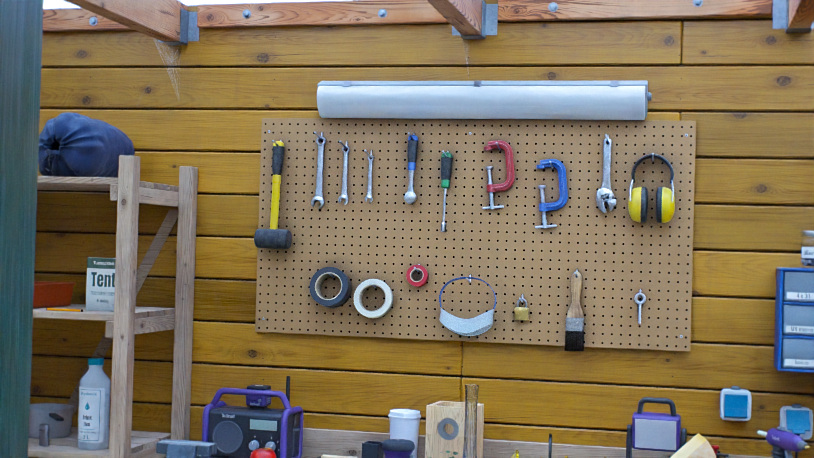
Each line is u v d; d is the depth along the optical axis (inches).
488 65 144.70
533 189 141.98
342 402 147.26
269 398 146.15
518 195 142.33
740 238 137.82
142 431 152.03
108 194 154.28
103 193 154.49
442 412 136.87
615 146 140.09
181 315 149.85
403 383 145.72
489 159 143.14
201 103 151.87
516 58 143.64
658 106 140.07
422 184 144.78
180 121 152.43
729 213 138.13
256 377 149.63
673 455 126.81
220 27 150.85
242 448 142.50
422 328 144.41
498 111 141.11
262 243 146.15
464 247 143.55
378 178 145.93
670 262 138.51
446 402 141.51
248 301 150.01
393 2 145.75
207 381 150.96
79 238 154.96
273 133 148.83
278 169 147.08
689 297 137.99
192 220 150.27
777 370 136.71
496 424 143.42
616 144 140.07
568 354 141.66
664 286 138.60
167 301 152.25
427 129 144.79
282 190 148.44
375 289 145.72
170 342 152.06
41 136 139.39
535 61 143.15
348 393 147.13
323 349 147.87
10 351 29.26
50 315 136.01
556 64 142.75
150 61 153.41
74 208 155.23
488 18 144.36
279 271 148.30
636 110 137.64
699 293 138.65
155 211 152.89
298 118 148.21
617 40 141.19
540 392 142.24
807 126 136.54
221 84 151.37
